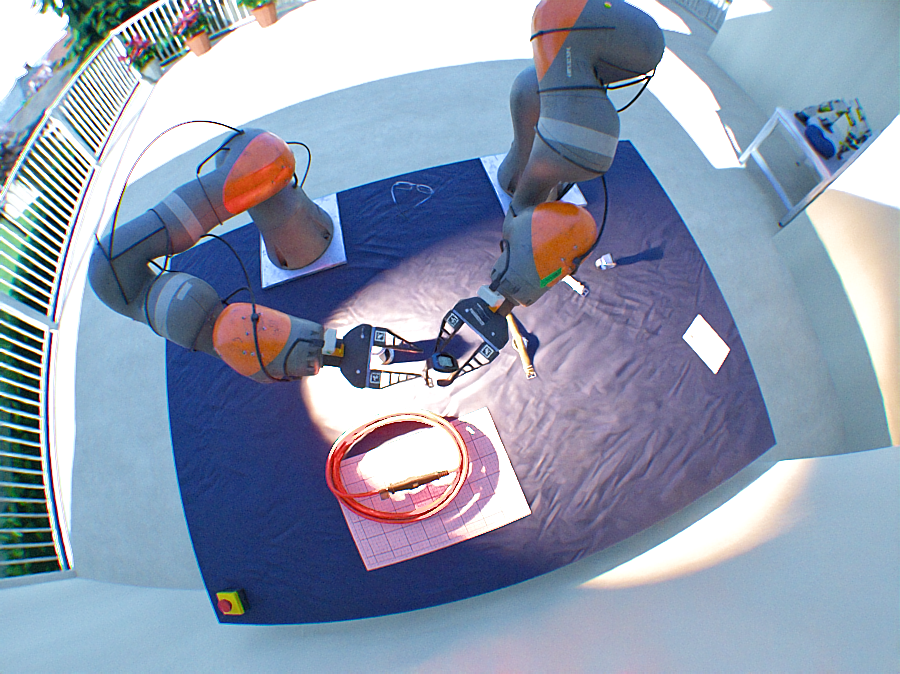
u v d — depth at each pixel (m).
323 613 0.730
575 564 0.951
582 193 1.163
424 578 0.780
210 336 0.584
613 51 0.406
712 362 0.972
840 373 1.626
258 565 0.763
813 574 0.321
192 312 0.535
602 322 1.010
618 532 0.818
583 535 0.819
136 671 0.370
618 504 0.844
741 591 0.423
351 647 0.702
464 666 0.545
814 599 0.266
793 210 1.931
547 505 0.847
